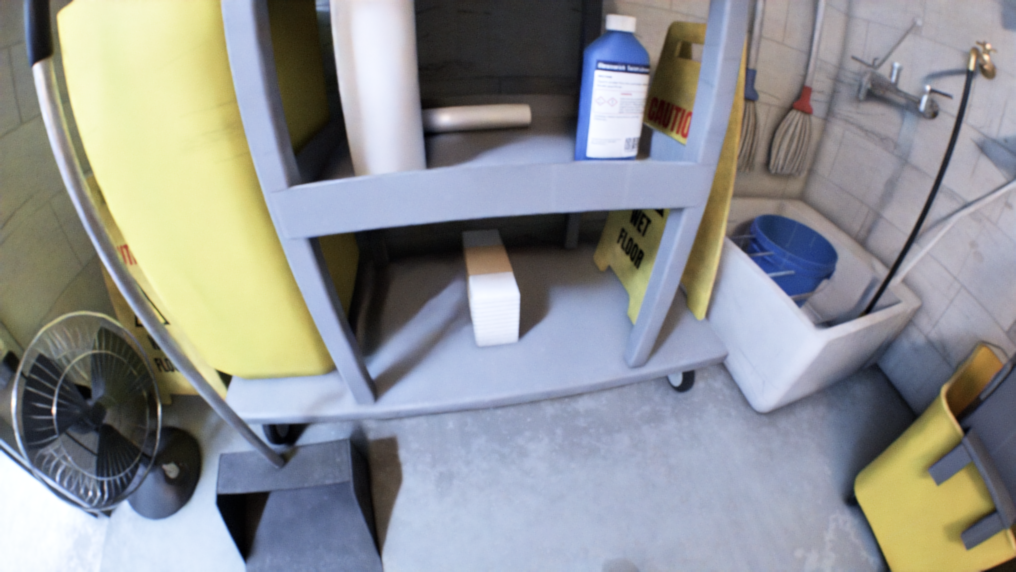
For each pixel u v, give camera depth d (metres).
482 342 0.703
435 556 0.524
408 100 0.388
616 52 0.395
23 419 0.209
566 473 0.658
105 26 0.172
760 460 0.640
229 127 0.312
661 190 0.416
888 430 0.625
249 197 0.371
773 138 0.925
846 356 0.654
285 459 0.546
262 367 0.567
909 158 0.616
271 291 0.464
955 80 0.369
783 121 0.854
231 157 0.333
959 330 0.507
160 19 0.203
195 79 0.263
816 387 0.732
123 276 0.251
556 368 0.672
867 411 0.687
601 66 0.407
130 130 0.266
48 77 0.109
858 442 0.622
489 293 0.640
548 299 0.824
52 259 0.410
